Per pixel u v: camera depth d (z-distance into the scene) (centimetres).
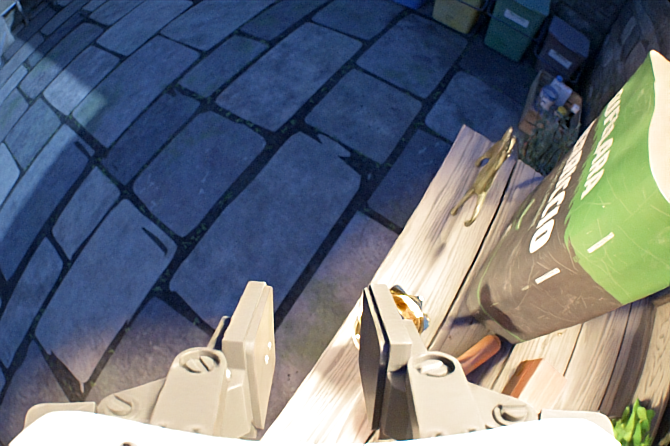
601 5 142.8
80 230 137.1
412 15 201.3
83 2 221.2
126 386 112.9
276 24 191.7
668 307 42.2
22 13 203.7
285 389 117.8
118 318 123.5
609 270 21.4
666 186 26.5
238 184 148.4
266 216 143.2
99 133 158.3
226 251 136.9
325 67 176.8
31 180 146.5
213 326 125.4
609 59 143.1
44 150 154.4
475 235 50.7
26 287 123.7
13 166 150.0
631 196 17.0
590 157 27.1
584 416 5.7
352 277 134.9
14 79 183.1
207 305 128.4
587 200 22.8
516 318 37.1
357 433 39.7
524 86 181.8
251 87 169.9
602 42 166.0
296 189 148.3
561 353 43.7
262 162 152.9
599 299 24.4
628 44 114.3
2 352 108.6
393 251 49.4
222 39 185.9
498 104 173.5
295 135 158.9
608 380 41.4
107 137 157.2
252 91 168.8
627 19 119.6
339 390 41.9
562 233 25.5
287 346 124.0
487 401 6.7
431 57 184.5
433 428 5.4
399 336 8.2
